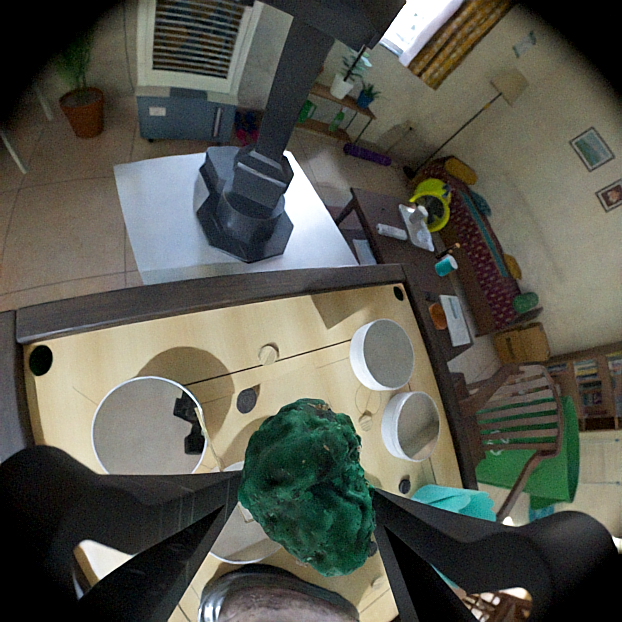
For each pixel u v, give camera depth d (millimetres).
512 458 956
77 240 730
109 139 885
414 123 1811
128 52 667
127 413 208
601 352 1329
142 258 342
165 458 214
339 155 1806
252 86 1185
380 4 59
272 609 171
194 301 303
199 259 393
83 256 733
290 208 532
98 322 234
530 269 1971
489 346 2100
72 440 192
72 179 752
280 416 76
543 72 1130
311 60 149
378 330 418
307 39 129
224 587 191
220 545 205
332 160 1727
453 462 479
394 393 449
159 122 875
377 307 494
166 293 287
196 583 198
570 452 968
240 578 204
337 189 1621
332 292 447
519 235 1993
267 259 461
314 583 263
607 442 1335
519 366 774
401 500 62
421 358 518
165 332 289
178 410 237
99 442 184
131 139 953
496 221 2170
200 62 786
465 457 479
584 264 1497
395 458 405
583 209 1388
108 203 830
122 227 845
